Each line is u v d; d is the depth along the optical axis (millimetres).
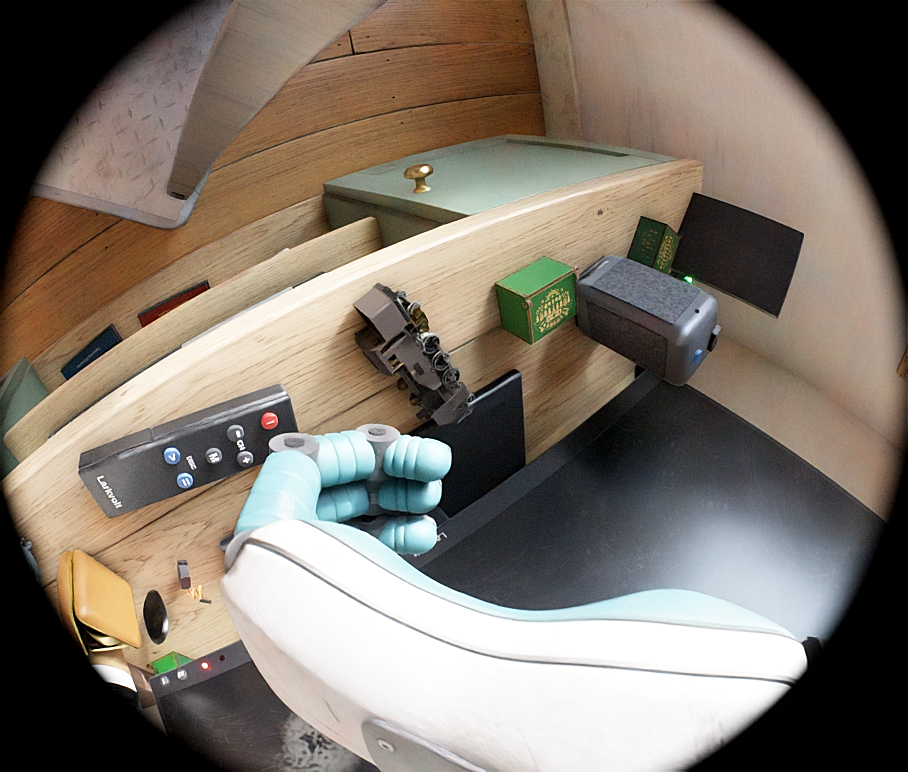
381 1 63
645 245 443
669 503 356
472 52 703
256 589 56
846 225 425
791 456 351
